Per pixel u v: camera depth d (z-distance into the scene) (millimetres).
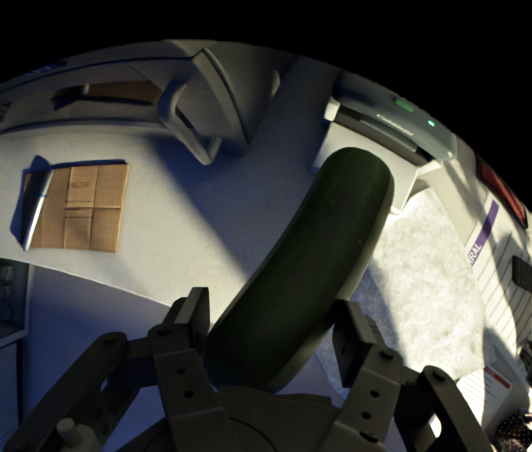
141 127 207
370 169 77
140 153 259
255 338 111
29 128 205
